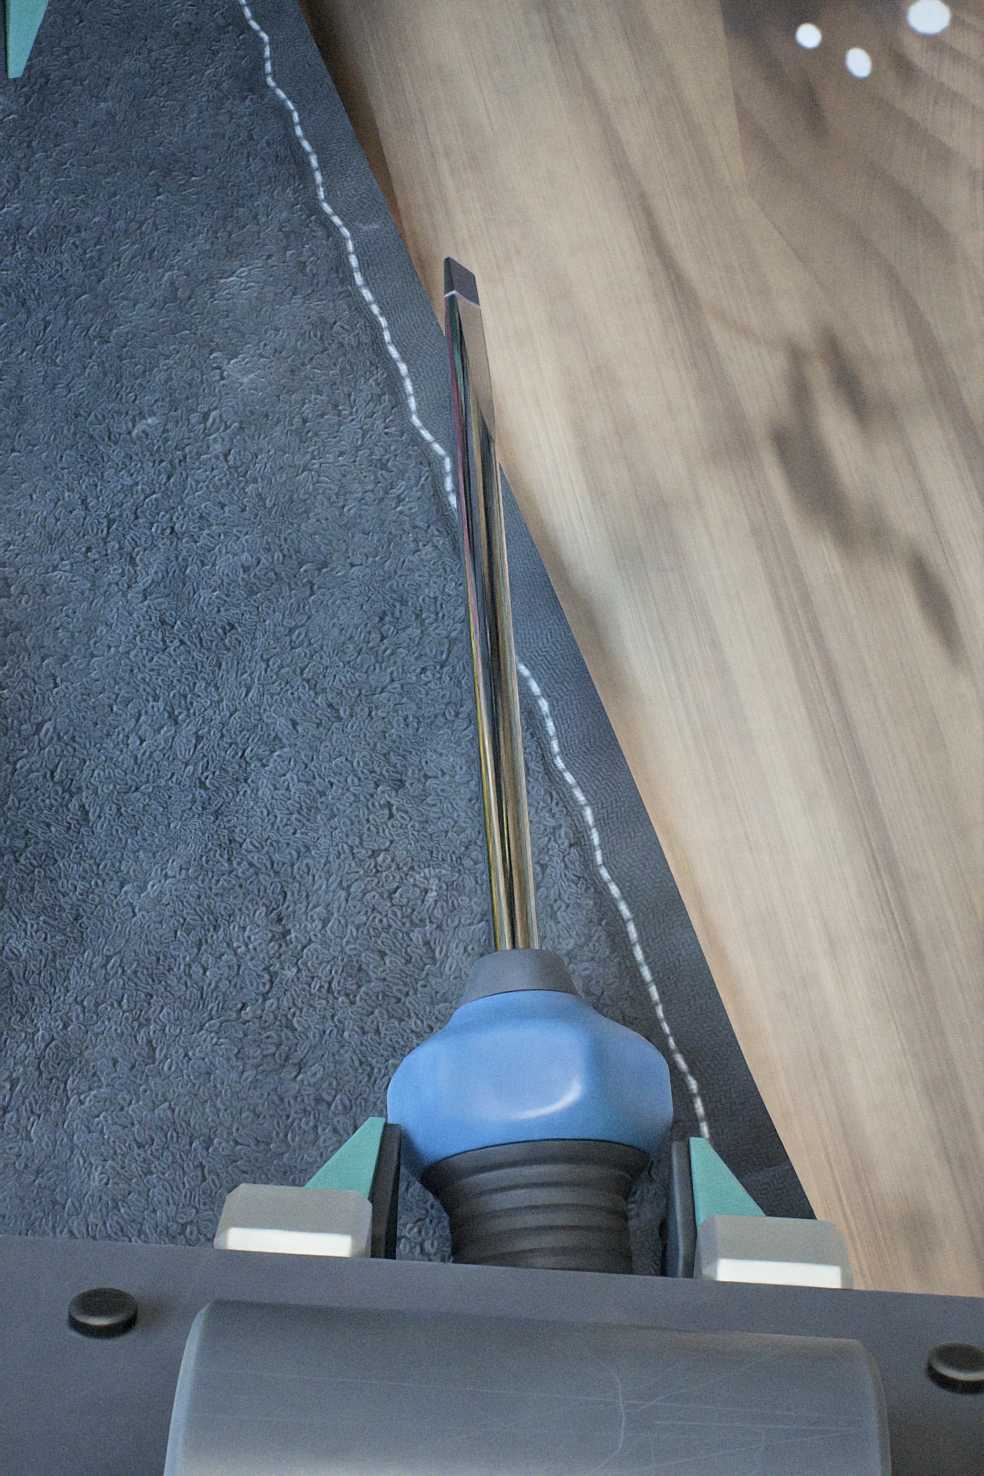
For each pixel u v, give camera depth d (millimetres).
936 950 311
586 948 311
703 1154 276
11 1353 213
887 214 354
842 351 346
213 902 319
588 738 323
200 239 361
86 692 333
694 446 343
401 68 374
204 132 368
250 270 357
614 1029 280
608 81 369
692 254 355
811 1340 197
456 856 318
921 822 318
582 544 339
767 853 318
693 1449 184
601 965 310
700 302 352
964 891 313
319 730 327
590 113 367
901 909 313
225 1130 307
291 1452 183
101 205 365
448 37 376
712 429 344
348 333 351
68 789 328
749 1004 310
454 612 332
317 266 356
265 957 315
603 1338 194
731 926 315
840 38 367
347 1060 309
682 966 309
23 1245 230
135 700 332
